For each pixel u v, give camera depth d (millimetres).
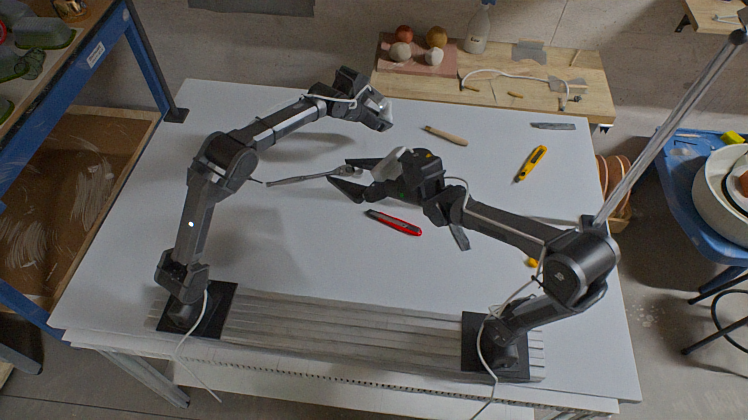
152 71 2211
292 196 1276
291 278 1130
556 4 1821
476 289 1122
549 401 975
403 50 1800
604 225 1225
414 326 1023
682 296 2119
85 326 1048
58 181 2114
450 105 1505
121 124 2337
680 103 890
